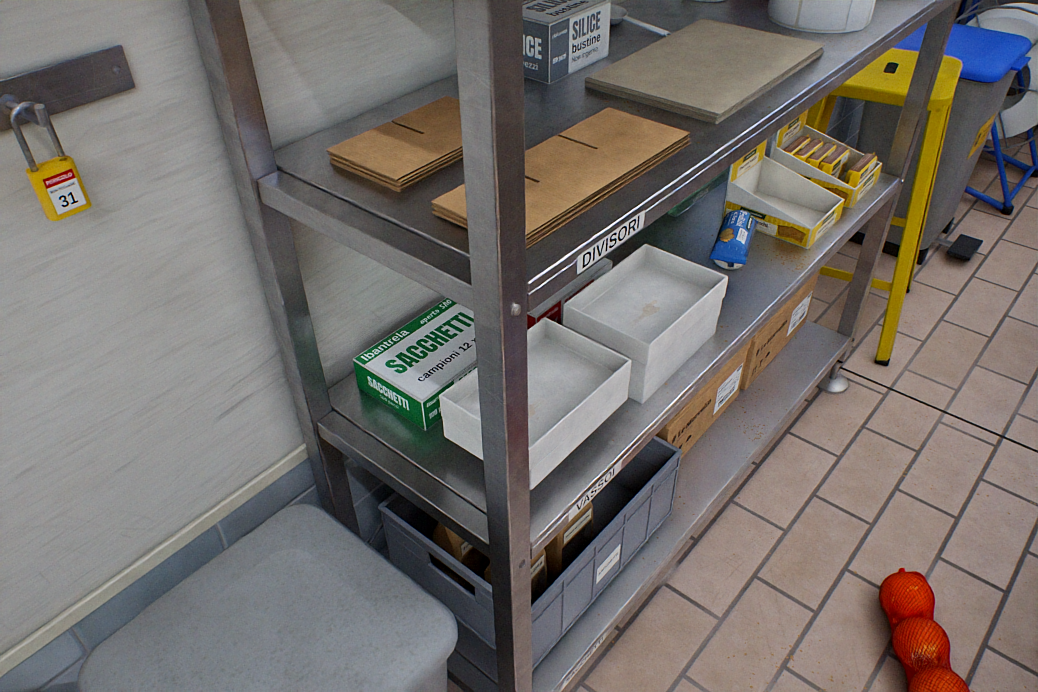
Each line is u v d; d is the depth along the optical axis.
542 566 1.242
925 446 1.775
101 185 0.779
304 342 1.007
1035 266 2.306
